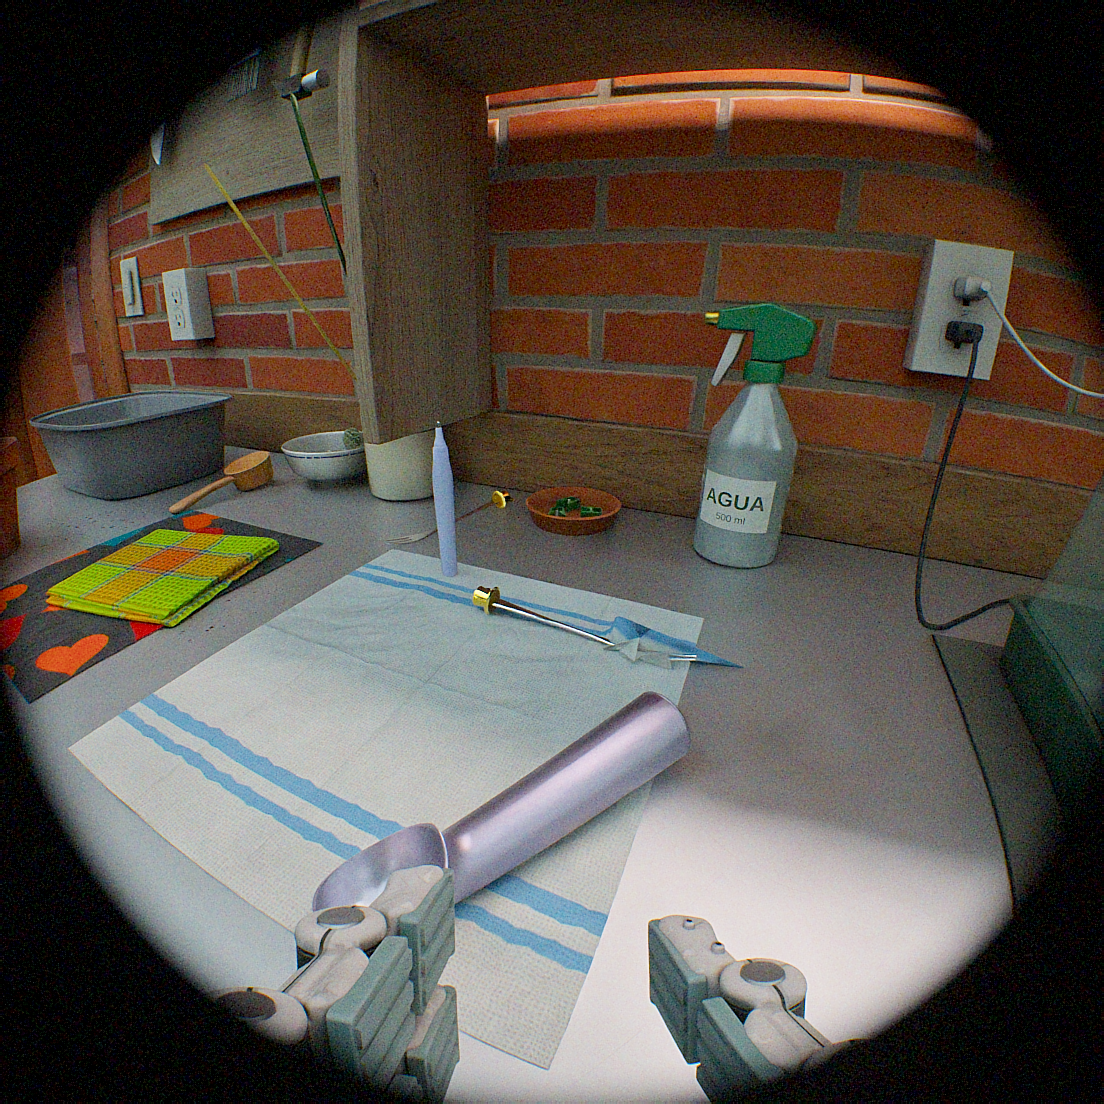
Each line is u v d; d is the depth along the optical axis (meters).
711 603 0.422
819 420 0.528
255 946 0.169
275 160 0.627
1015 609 0.308
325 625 0.373
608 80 0.474
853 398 0.507
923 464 0.486
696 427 0.582
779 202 0.464
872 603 0.427
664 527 0.573
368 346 0.443
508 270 0.593
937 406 0.480
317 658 0.332
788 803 0.243
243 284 0.753
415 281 0.480
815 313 0.493
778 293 0.496
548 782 0.215
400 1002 0.065
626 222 0.523
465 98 0.480
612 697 0.312
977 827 0.222
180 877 0.190
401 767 0.257
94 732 0.257
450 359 0.558
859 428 0.516
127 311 0.883
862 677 0.335
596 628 0.381
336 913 0.077
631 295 0.553
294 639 0.355
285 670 0.322
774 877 0.207
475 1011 0.157
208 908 0.180
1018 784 0.239
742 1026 0.064
